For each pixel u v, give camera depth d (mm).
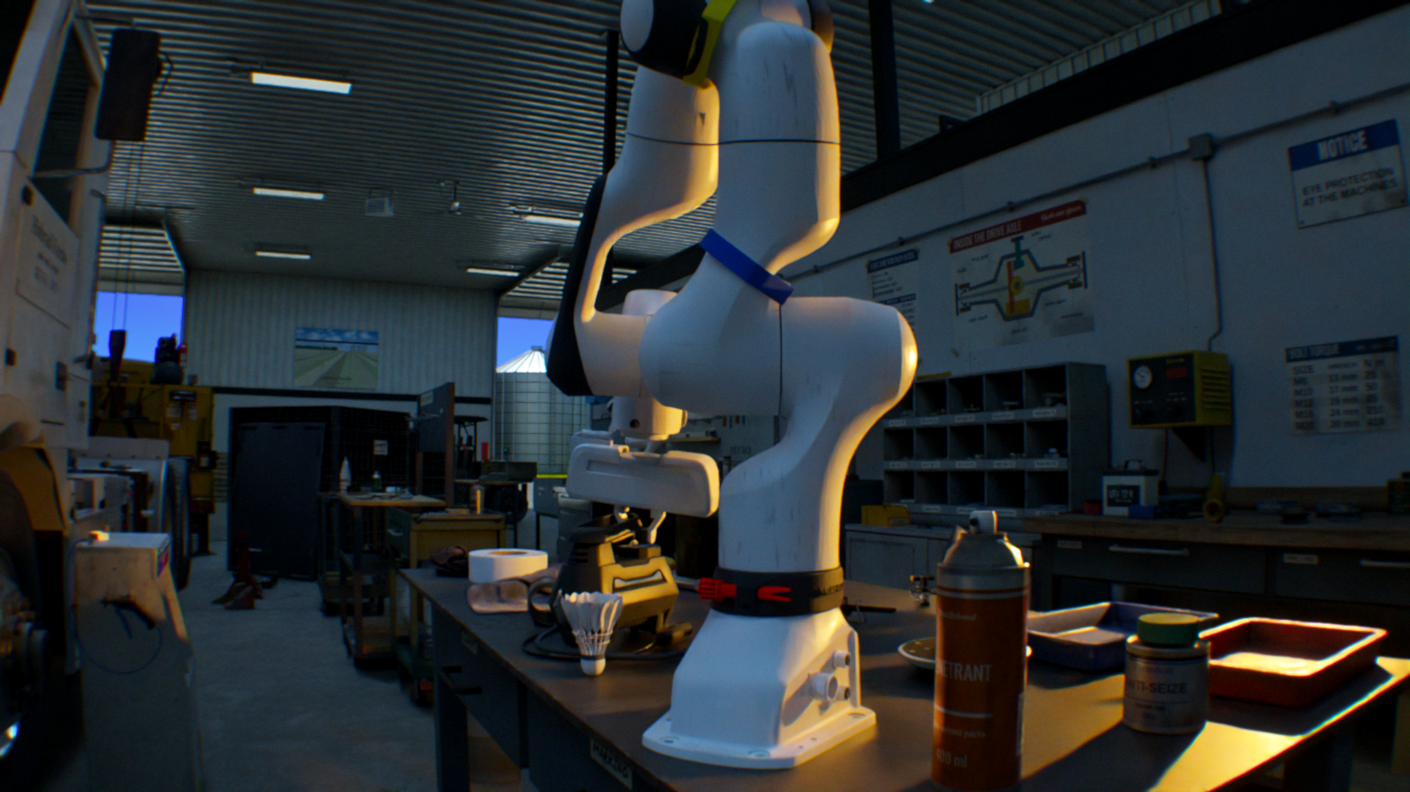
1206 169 2973
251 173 12914
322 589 5545
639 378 995
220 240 16994
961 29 8676
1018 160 3874
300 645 4658
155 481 4954
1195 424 2735
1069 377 3241
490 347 22756
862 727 726
